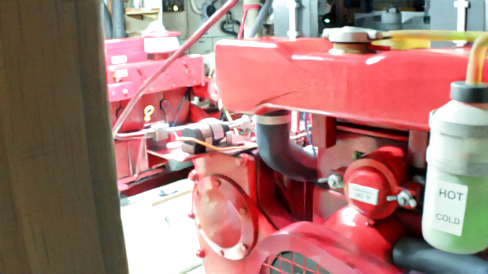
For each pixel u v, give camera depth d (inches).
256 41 25.56
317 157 33.61
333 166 30.68
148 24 151.36
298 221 35.76
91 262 8.04
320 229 23.77
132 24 158.25
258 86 25.73
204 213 35.13
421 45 129.32
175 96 87.11
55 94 7.13
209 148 31.47
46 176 7.29
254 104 26.23
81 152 7.58
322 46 26.05
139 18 151.93
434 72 18.41
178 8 175.06
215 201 33.85
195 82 82.54
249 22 93.25
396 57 19.60
